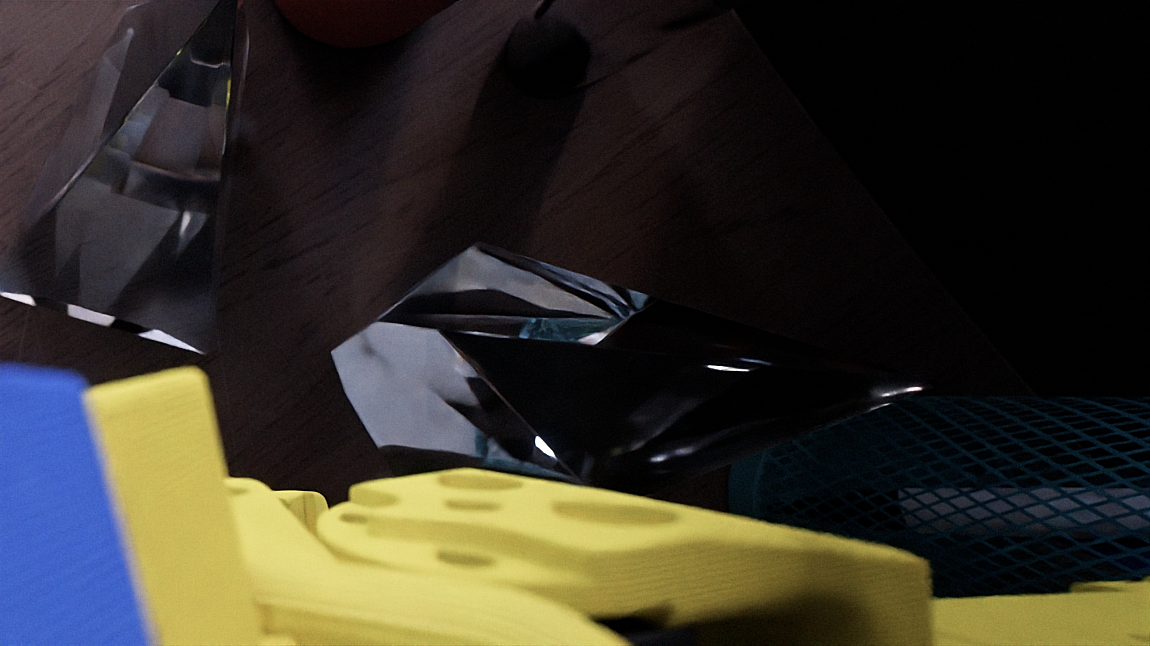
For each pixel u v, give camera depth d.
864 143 0.318
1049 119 0.277
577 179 0.280
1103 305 0.296
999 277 0.312
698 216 0.280
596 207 0.280
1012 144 0.287
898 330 0.281
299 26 0.273
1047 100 0.274
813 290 0.281
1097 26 0.258
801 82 0.322
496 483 0.054
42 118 0.278
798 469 0.278
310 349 0.279
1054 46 0.266
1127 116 0.264
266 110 0.279
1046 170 0.285
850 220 0.281
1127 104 0.263
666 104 0.280
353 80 0.279
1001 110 0.284
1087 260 0.291
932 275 0.281
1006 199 0.297
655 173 0.280
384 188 0.279
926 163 0.307
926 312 0.281
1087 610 0.060
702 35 0.280
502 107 0.280
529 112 0.280
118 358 0.278
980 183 0.299
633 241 0.280
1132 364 0.301
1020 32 0.270
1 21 0.278
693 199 0.280
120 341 0.278
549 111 0.280
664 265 0.280
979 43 0.278
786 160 0.280
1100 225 0.283
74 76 0.278
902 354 0.281
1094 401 0.235
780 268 0.280
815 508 0.254
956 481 0.224
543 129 0.280
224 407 0.279
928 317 0.281
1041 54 0.269
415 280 0.279
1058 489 0.206
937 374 0.281
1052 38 0.266
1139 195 0.273
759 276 0.280
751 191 0.280
